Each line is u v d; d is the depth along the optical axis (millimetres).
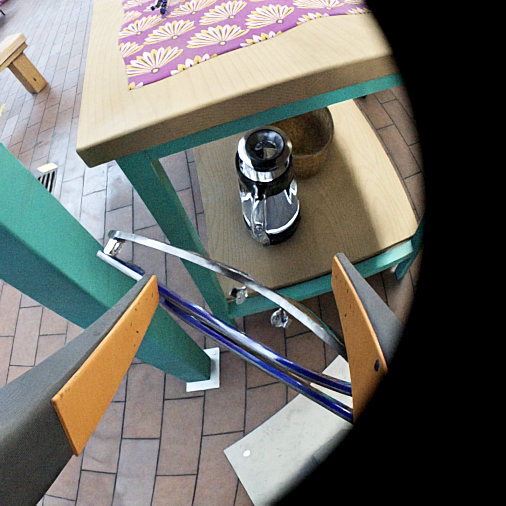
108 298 370
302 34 233
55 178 1716
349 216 585
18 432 53
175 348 544
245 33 282
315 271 590
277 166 504
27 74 2354
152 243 120
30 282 330
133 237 127
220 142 969
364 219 549
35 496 51
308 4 246
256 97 245
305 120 796
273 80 230
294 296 611
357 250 532
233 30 296
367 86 208
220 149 955
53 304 371
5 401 61
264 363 85
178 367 619
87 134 333
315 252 612
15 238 267
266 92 238
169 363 586
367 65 175
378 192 543
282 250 675
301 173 703
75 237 342
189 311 110
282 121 851
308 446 464
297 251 646
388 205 507
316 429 481
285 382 77
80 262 338
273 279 653
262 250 710
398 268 514
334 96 235
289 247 666
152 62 343
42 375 70
